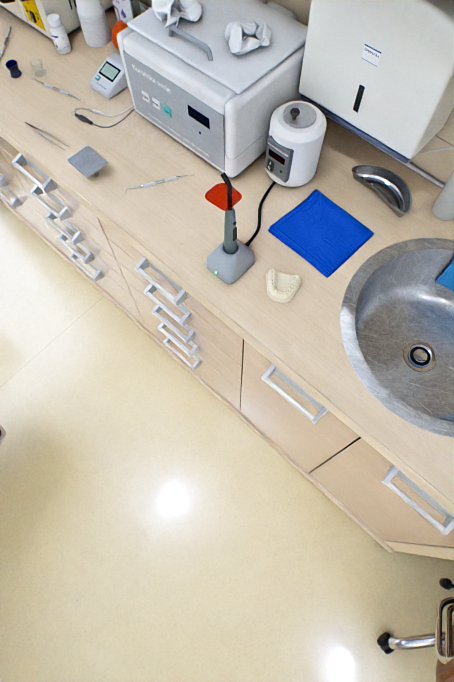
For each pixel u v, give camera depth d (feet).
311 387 2.665
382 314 3.365
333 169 3.301
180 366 5.847
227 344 3.526
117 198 3.222
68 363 5.882
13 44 3.912
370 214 3.140
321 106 2.996
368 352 3.253
